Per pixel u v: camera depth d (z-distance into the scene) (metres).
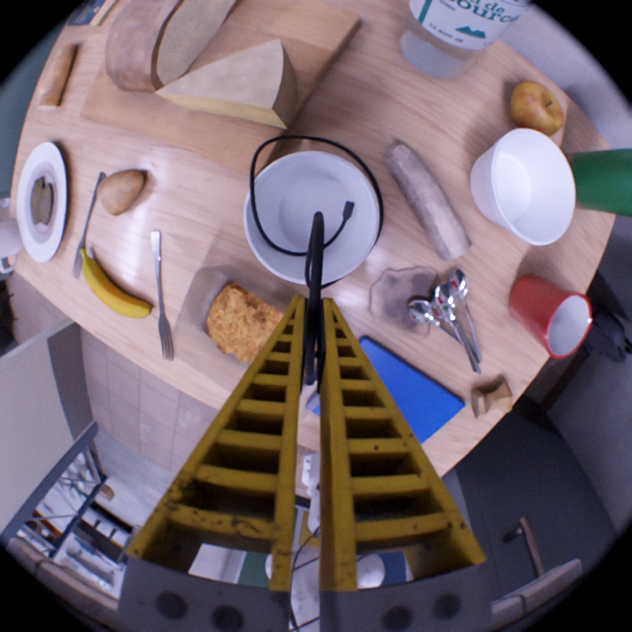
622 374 0.654
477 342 0.314
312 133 0.257
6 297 1.355
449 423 0.377
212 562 1.283
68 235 0.340
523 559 0.236
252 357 0.343
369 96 0.231
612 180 0.125
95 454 2.036
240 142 0.249
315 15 0.175
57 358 1.171
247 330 0.318
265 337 0.319
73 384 1.383
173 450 1.680
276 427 0.057
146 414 1.570
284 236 0.298
